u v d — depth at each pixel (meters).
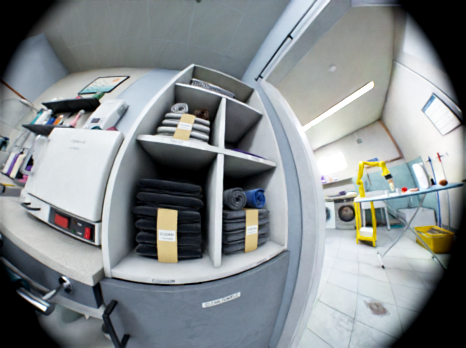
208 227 0.253
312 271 0.138
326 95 0.764
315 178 0.263
